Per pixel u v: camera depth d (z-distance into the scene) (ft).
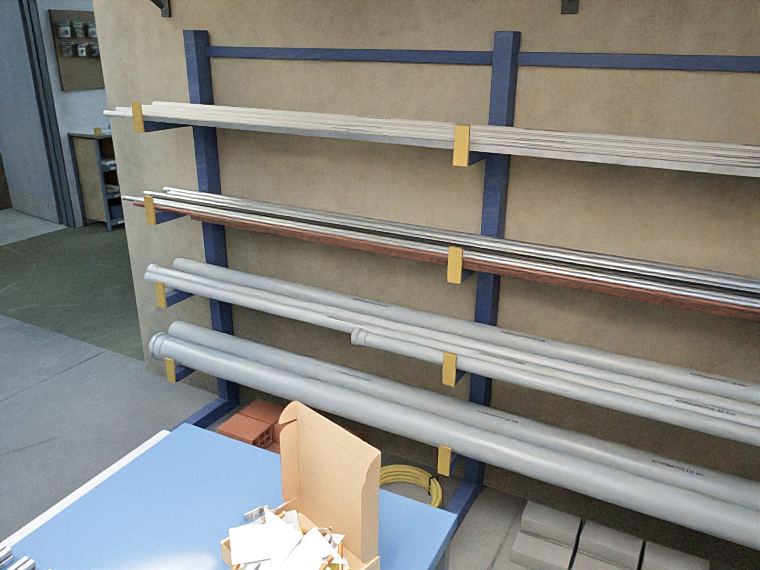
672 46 5.913
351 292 8.649
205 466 5.123
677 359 6.822
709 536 7.297
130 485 4.897
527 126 6.791
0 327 13.116
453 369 6.671
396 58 7.143
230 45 8.297
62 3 18.273
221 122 7.154
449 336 7.194
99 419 9.999
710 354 6.641
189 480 4.959
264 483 4.935
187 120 7.388
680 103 6.031
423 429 7.330
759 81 5.678
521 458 6.819
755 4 5.514
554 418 7.772
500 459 6.923
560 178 6.800
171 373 8.999
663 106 6.108
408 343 7.006
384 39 7.250
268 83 8.203
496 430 7.400
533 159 6.874
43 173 19.857
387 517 4.597
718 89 5.847
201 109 8.012
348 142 7.914
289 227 7.382
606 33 6.142
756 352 6.419
